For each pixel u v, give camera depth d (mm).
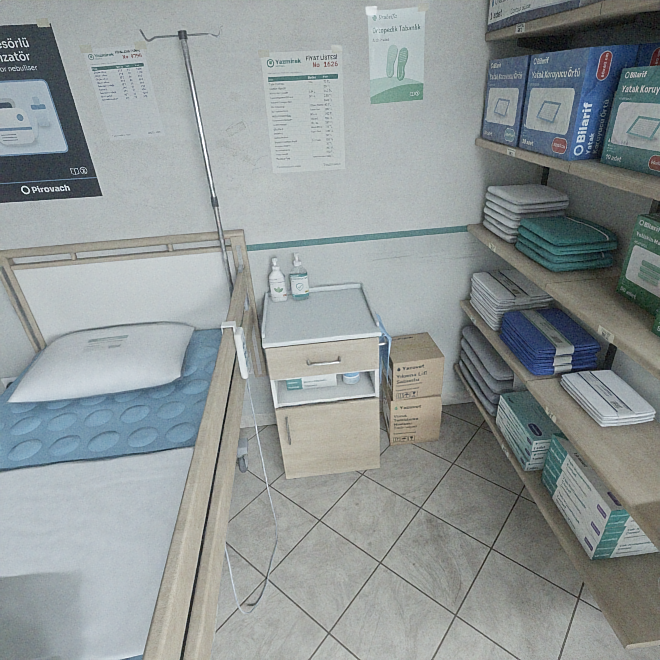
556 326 1650
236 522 1907
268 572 1694
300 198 1852
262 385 2309
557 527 1466
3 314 1976
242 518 1923
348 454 1994
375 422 1915
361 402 1852
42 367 1561
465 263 2075
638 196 1350
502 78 1546
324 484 2059
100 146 1682
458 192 1905
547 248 1435
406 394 2085
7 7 1453
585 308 1213
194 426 1415
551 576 1622
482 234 1824
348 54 1613
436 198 1909
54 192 1746
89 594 947
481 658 1408
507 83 1514
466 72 1680
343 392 1877
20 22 1476
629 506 1096
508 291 1848
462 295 2159
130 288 1896
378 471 2107
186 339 1778
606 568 1337
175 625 661
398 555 1729
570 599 1547
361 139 1761
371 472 2104
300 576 1680
